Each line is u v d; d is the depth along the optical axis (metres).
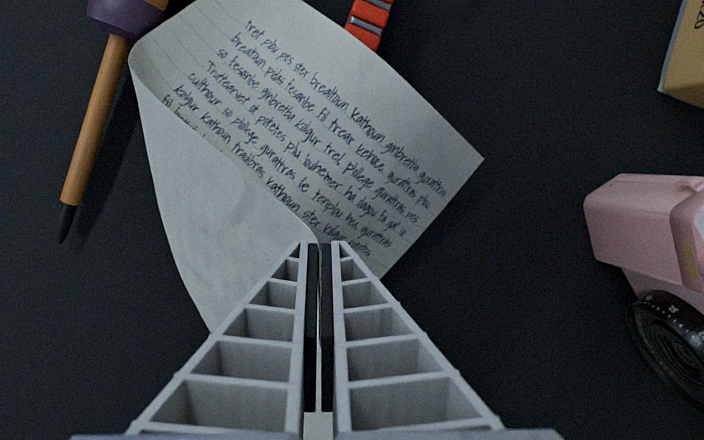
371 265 0.242
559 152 0.264
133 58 0.202
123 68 0.240
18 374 0.243
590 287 0.270
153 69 0.215
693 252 0.199
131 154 0.243
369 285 0.104
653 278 0.247
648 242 0.224
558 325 0.270
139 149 0.243
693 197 0.205
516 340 0.268
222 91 0.224
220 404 0.078
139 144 0.243
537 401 0.271
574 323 0.271
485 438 0.064
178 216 0.185
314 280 0.105
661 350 0.259
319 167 0.209
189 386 0.077
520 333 0.268
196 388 0.077
